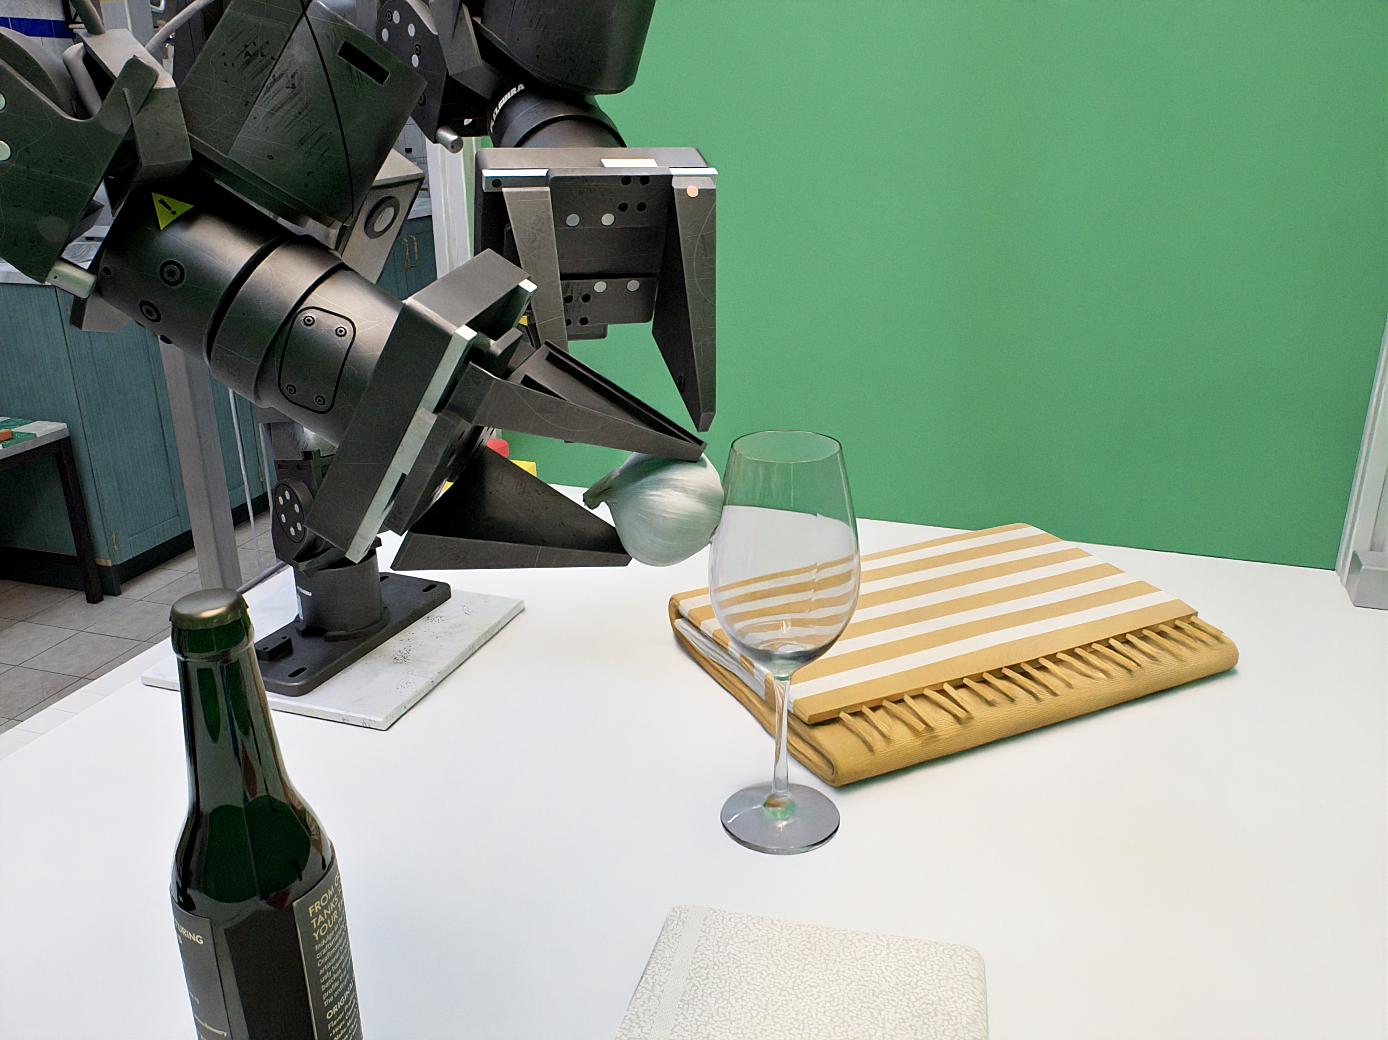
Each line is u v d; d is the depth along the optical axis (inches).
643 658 33.83
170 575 129.39
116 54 14.25
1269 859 24.87
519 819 26.40
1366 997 21.09
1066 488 41.74
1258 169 36.34
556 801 27.06
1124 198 37.88
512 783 27.78
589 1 19.46
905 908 23.46
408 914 23.38
